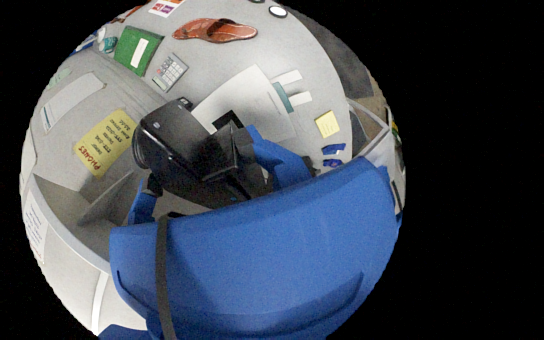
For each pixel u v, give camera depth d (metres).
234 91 0.165
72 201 0.082
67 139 0.106
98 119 0.183
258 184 0.075
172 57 0.188
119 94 0.224
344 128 0.151
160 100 0.346
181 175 0.063
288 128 0.177
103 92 0.174
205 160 0.074
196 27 0.071
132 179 0.259
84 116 0.141
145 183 0.081
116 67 0.177
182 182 0.069
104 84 0.166
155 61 0.206
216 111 0.216
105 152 0.207
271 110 0.166
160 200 0.306
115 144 0.229
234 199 0.073
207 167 0.068
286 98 0.140
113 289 0.123
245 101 0.174
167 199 0.321
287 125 0.173
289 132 0.182
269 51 0.116
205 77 0.250
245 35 0.089
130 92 0.255
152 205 0.090
